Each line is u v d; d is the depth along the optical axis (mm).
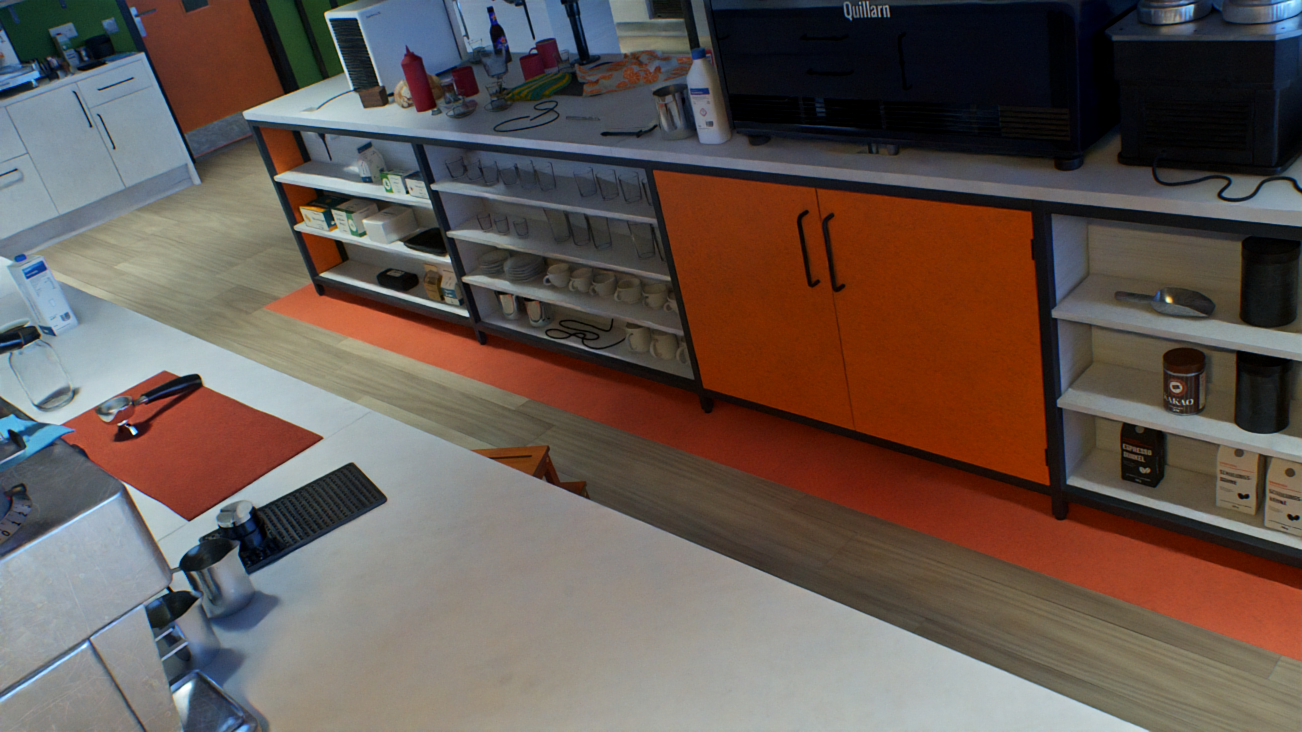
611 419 3730
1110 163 2418
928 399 2925
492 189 3911
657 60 3878
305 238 5190
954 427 2910
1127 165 2390
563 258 3761
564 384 4014
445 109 4134
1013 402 2735
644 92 3741
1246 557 2576
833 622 1391
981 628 2562
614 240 3770
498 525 1731
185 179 7616
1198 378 2442
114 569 1232
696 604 1475
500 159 4085
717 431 3525
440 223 4196
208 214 6934
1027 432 2751
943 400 2890
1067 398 2642
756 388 3391
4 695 1182
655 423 3647
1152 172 2283
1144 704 2285
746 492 3212
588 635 1468
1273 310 2265
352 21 4381
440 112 4093
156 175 7428
